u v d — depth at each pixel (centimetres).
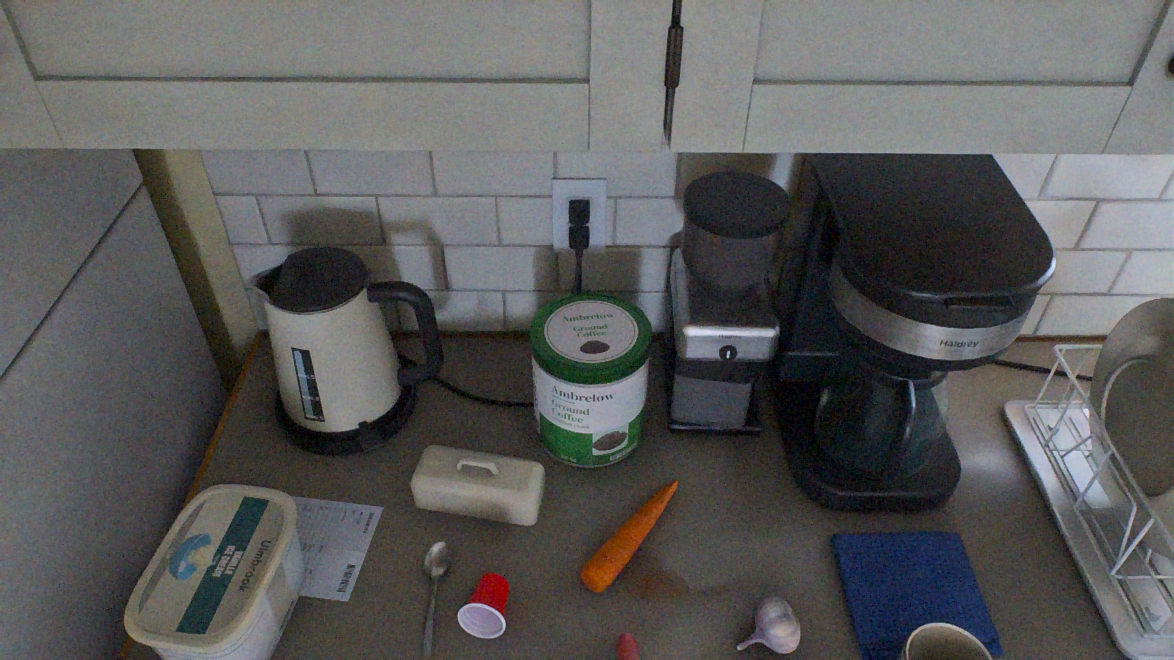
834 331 105.1
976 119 65.7
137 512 99.0
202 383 115.8
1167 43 61.6
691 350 100.4
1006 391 116.2
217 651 79.4
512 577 94.6
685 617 91.1
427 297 101.6
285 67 64.2
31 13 61.6
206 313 123.5
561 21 61.7
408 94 64.7
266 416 112.5
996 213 85.7
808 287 100.5
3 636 76.1
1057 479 104.5
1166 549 89.4
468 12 61.3
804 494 103.2
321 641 89.0
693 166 106.0
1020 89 64.1
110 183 92.9
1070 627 90.3
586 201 108.1
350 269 99.9
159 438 104.1
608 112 65.6
